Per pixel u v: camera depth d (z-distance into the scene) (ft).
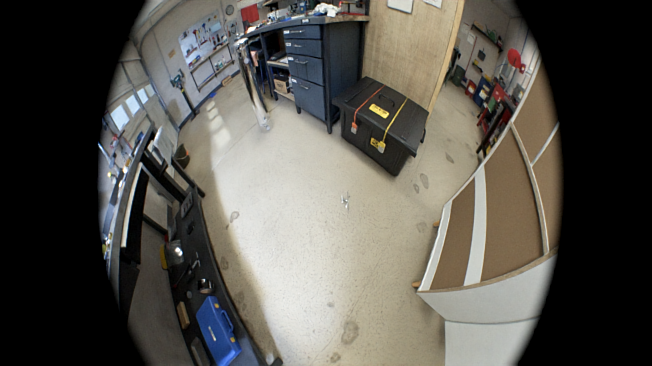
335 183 3.656
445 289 1.221
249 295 2.389
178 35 2.986
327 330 2.130
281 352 1.856
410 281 2.440
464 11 3.719
